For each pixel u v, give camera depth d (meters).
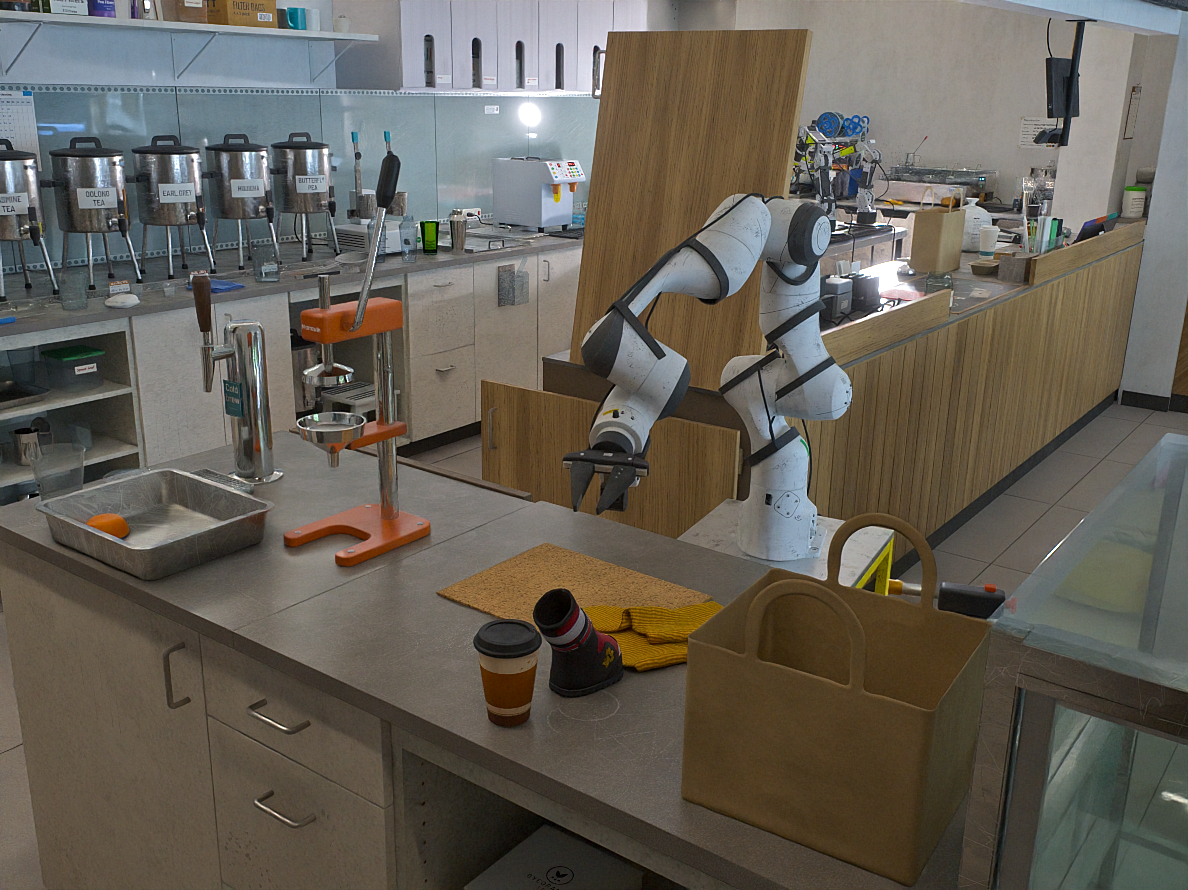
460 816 1.675
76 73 4.560
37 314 3.713
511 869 1.645
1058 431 5.472
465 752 1.398
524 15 5.895
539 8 5.977
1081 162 7.271
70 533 1.899
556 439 3.291
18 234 3.932
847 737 1.146
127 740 1.960
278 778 1.703
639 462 1.743
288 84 5.367
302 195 4.890
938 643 1.314
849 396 2.138
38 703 2.136
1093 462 5.411
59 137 4.542
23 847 2.583
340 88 5.575
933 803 1.164
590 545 1.979
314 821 1.671
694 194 2.946
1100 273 5.530
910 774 1.117
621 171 3.073
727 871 1.188
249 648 1.633
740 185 2.867
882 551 2.337
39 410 3.751
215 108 5.071
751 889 1.174
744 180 2.860
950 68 8.525
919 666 1.333
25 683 2.150
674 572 1.876
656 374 1.790
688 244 1.874
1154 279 6.174
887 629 1.344
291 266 4.827
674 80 2.960
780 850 1.201
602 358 1.786
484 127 6.464
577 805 1.301
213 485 2.044
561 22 6.137
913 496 3.987
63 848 2.217
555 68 6.380
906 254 8.154
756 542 2.247
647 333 1.801
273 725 1.611
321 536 1.987
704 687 1.227
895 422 3.709
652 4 7.503
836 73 9.054
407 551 1.938
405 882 1.604
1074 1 4.354
